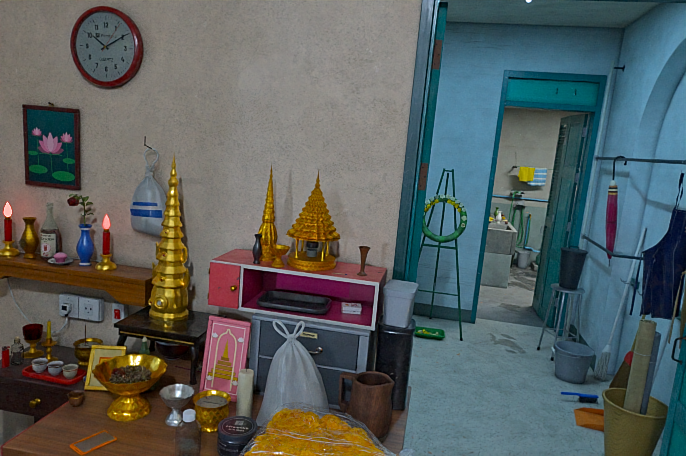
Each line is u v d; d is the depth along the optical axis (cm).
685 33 360.5
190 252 195.4
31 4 192.9
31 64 196.6
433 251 561.3
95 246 202.9
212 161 188.3
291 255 172.5
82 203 192.7
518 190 874.0
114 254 201.8
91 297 204.7
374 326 160.8
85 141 197.0
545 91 519.1
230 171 187.6
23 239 196.5
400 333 162.8
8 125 202.4
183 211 193.5
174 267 179.1
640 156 430.5
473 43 522.7
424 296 570.5
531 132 856.7
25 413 184.9
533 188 869.0
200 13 181.1
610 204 431.9
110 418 148.9
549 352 499.6
